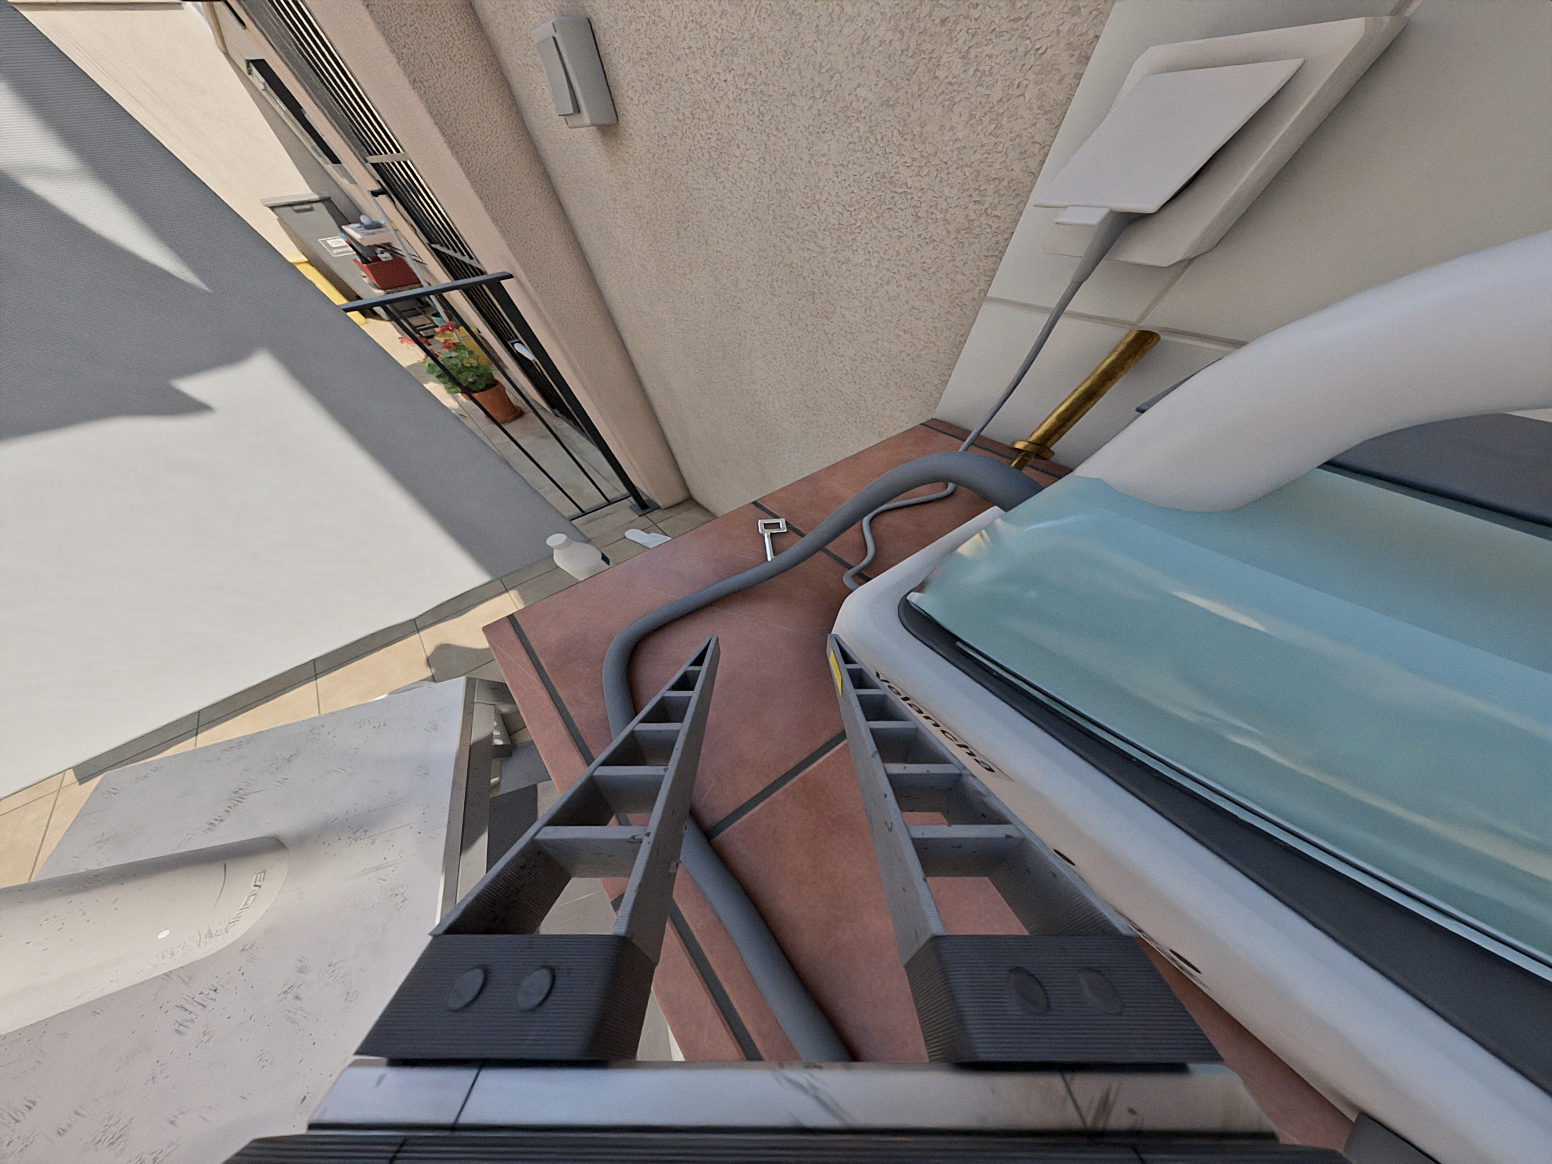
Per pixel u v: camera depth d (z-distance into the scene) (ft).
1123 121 0.554
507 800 2.166
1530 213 0.495
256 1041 0.772
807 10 0.891
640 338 2.861
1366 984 0.285
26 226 1.120
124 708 2.372
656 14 1.147
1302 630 0.235
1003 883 0.246
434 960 0.169
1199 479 0.261
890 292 1.212
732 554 1.017
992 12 0.704
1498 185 0.497
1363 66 0.491
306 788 1.078
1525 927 0.246
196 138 8.928
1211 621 0.256
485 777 1.178
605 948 0.172
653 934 0.215
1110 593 0.289
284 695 3.754
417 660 3.909
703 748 0.707
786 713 0.738
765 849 0.603
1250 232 0.654
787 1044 0.476
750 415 2.441
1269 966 0.303
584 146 1.808
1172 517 0.281
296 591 2.382
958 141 0.857
